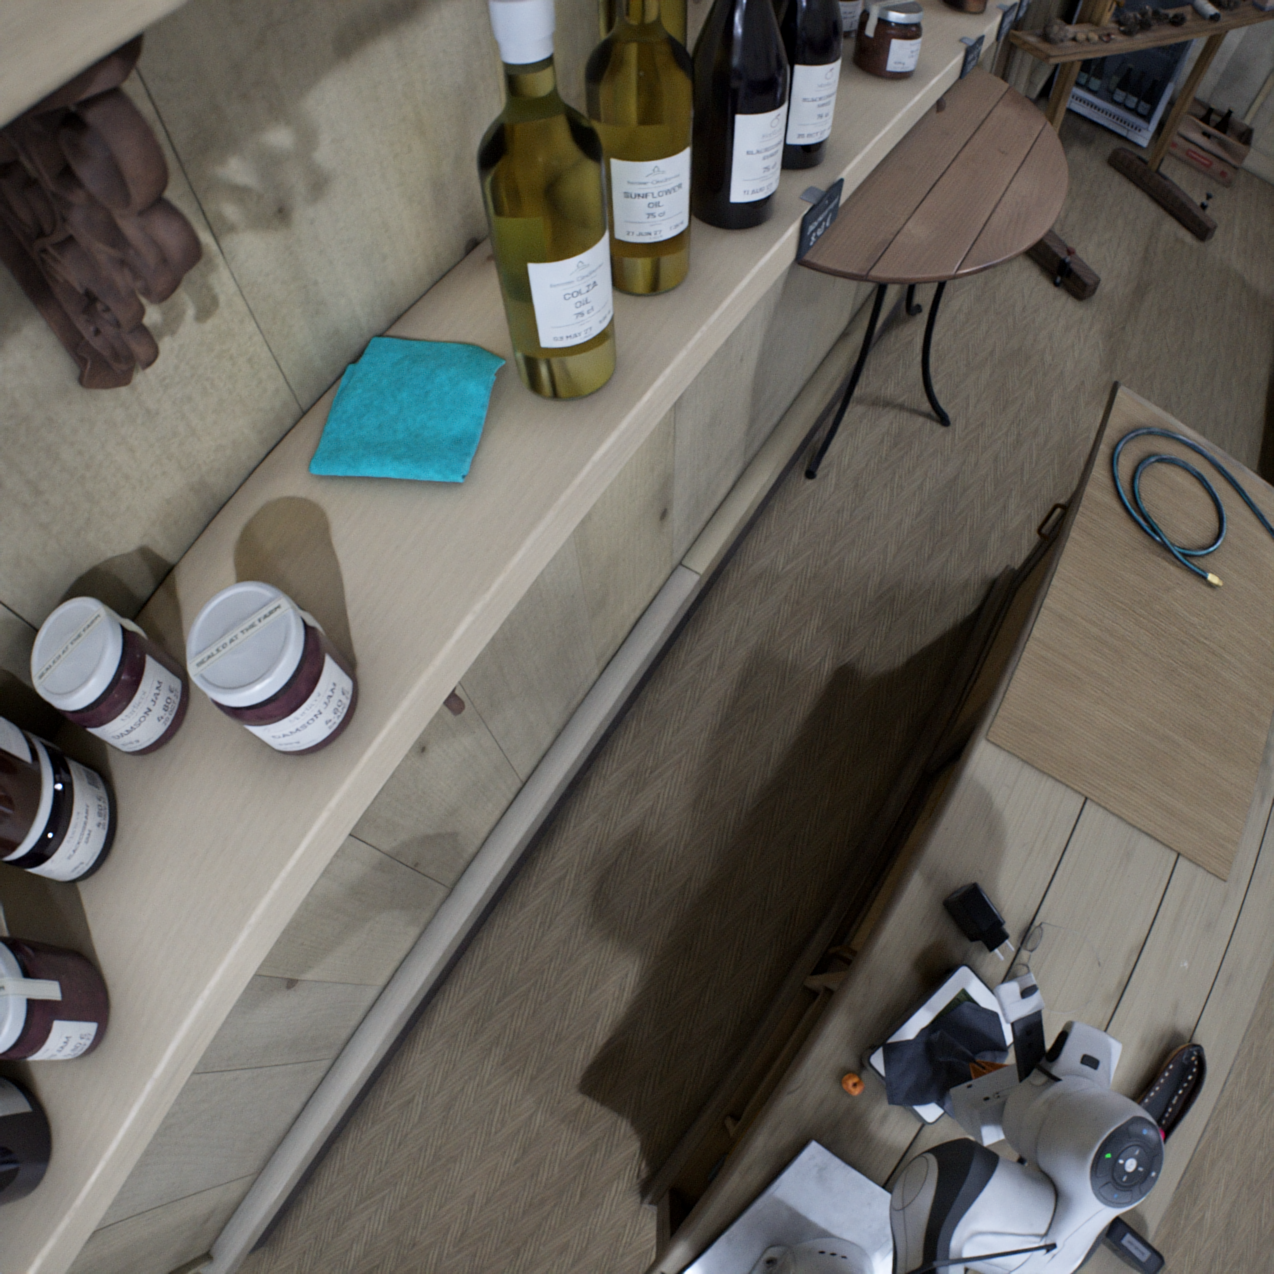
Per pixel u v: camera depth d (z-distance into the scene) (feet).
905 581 6.993
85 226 0.776
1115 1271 2.725
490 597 1.753
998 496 7.326
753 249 2.137
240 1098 3.605
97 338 1.199
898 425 7.624
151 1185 3.012
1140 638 3.920
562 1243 5.028
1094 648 3.898
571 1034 5.655
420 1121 5.383
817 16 1.767
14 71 0.414
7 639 1.386
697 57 1.702
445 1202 5.137
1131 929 3.375
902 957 3.383
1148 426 4.450
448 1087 5.491
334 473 1.840
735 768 6.400
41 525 1.358
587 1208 5.143
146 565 1.708
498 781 4.920
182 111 1.120
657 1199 4.888
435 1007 5.720
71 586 1.511
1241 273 8.905
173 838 1.540
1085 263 8.210
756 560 7.075
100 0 0.433
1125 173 9.519
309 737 1.536
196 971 1.436
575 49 1.959
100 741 1.618
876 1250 2.834
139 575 1.700
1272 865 3.440
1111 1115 1.594
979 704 5.298
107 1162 1.271
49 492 1.340
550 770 5.465
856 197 4.885
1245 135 9.472
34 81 0.429
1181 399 7.877
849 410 7.687
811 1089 3.178
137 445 1.509
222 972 1.447
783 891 6.039
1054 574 4.060
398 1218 5.067
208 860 1.524
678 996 5.758
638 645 5.793
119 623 1.458
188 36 1.027
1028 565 6.168
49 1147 1.250
